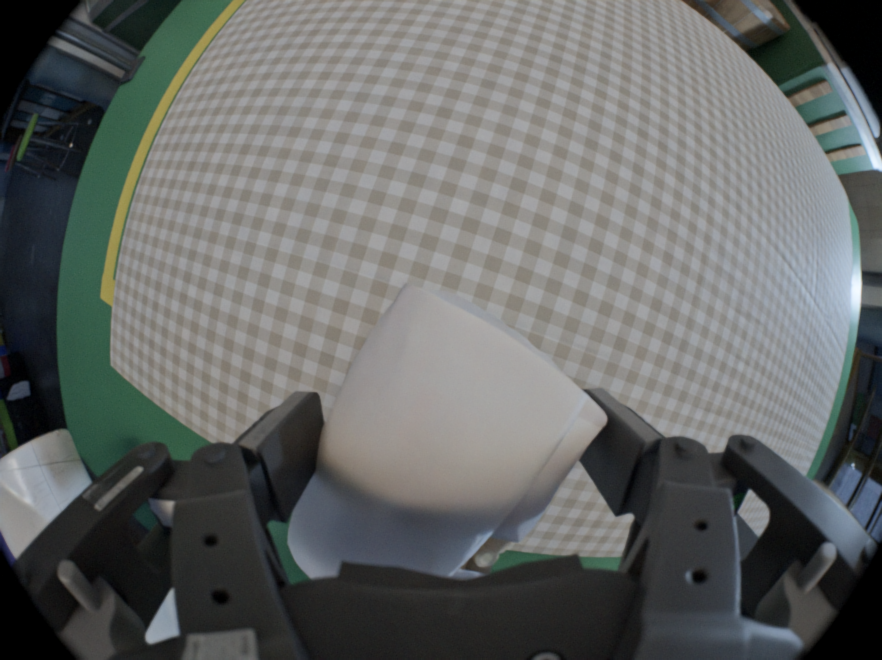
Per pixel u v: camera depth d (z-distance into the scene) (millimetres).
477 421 65
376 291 267
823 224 221
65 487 102
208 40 221
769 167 224
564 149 245
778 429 276
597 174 247
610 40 218
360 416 75
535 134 244
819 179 205
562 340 268
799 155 207
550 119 241
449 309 69
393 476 69
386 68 237
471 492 65
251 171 254
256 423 75
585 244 256
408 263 263
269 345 276
